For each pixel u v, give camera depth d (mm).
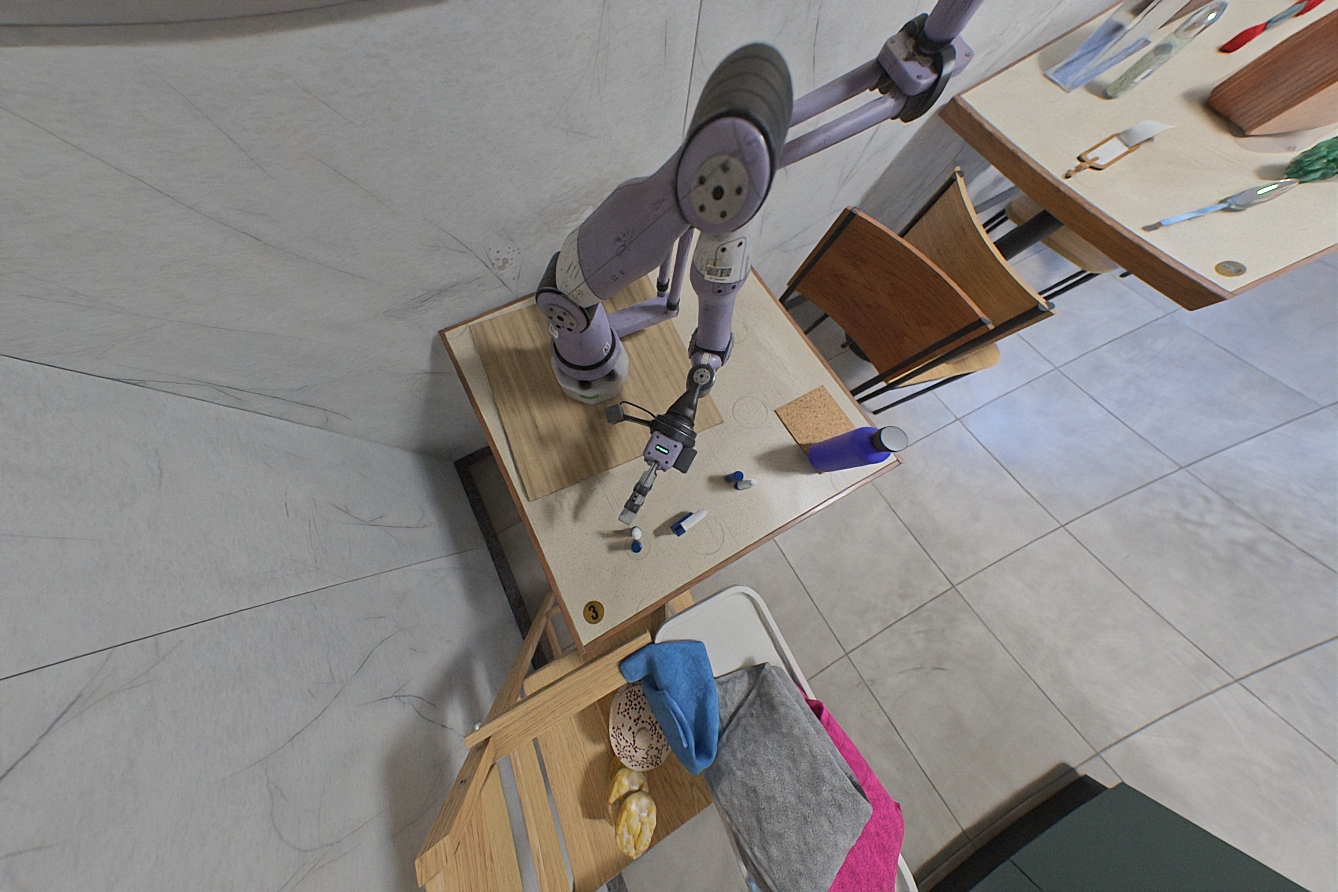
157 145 319
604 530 509
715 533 510
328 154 355
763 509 520
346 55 313
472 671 768
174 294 409
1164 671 1153
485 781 413
